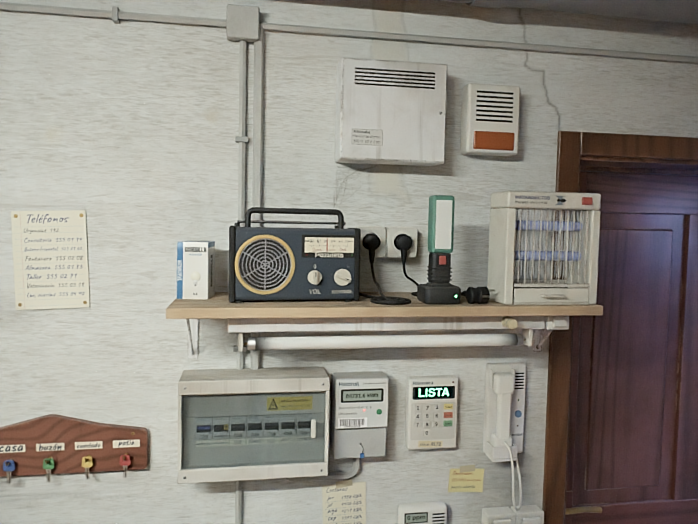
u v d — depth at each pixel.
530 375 1.419
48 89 1.194
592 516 1.651
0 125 1.182
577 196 1.178
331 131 1.299
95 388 1.246
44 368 1.226
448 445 1.360
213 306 1.067
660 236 1.639
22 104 1.187
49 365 1.227
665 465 1.696
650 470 1.680
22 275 1.204
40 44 1.186
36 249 1.205
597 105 1.406
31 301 1.209
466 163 1.358
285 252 1.121
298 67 1.278
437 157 1.264
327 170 1.303
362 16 1.295
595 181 1.589
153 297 1.255
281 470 1.226
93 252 1.228
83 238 1.220
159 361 1.265
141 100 1.226
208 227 1.266
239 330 1.092
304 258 1.131
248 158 1.271
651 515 1.684
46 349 1.224
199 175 1.256
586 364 1.632
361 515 1.364
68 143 1.207
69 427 1.225
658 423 1.675
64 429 1.224
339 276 1.132
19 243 1.199
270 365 1.308
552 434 1.426
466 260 1.373
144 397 1.265
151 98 1.229
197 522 1.301
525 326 1.191
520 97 1.371
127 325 1.249
